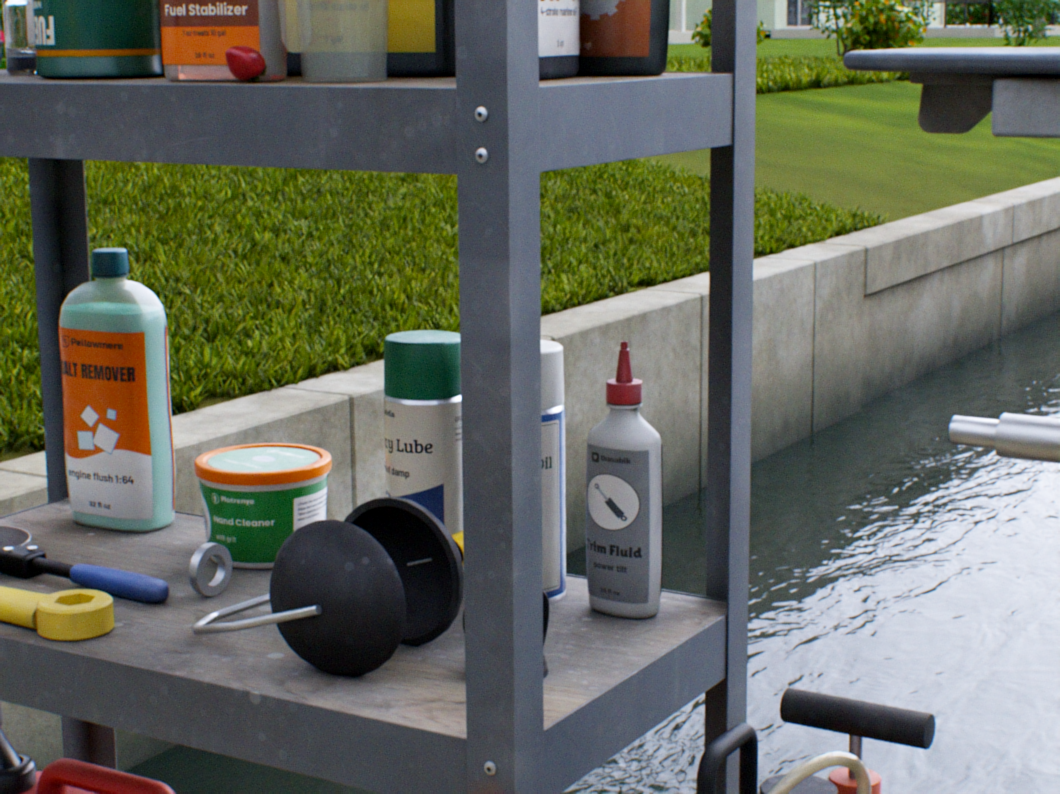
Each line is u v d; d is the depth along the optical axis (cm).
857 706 135.5
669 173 1042.0
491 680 117.0
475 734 118.4
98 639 139.2
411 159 113.7
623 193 976.9
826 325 877.0
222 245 725.8
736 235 138.3
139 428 165.9
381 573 127.4
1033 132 94.0
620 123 121.7
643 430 140.4
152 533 168.1
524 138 111.3
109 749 185.6
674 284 784.6
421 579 139.8
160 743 498.2
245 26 127.1
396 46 135.3
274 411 535.3
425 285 719.8
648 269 806.4
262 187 851.6
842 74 1702.0
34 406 508.4
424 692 127.7
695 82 130.5
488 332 112.7
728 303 142.8
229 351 589.5
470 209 111.9
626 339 705.5
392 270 726.6
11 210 738.5
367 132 115.0
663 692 135.2
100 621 139.5
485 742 118.1
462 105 110.9
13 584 153.1
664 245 830.4
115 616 144.6
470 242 112.3
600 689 128.0
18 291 631.8
